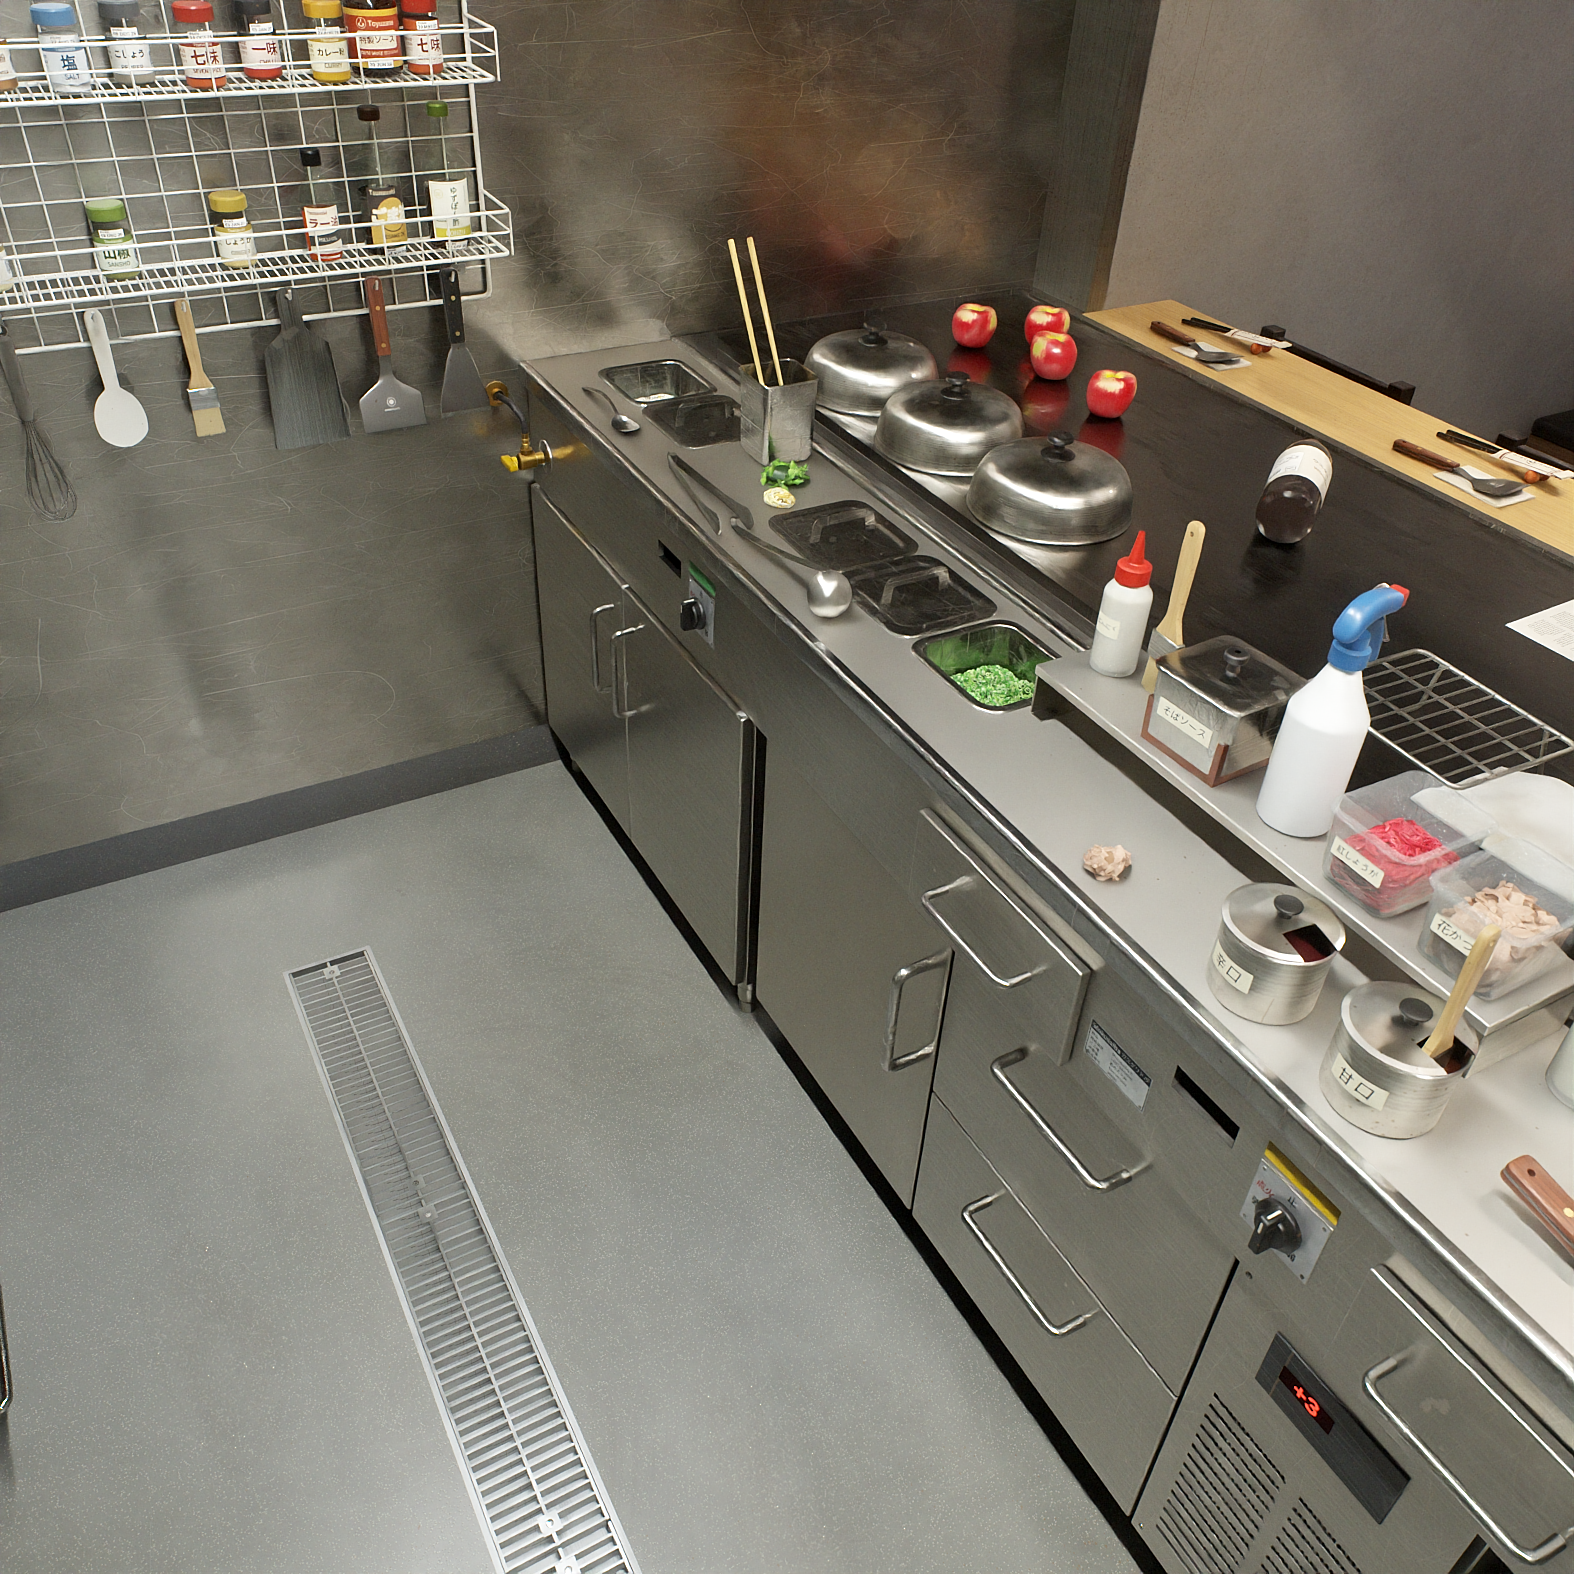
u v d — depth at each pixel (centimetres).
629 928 247.7
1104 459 193.9
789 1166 207.9
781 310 253.7
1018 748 149.6
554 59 210.3
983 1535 166.4
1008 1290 169.5
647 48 216.1
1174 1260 135.8
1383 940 117.8
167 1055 220.0
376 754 264.3
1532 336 343.0
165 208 195.1
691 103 224.3
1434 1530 113.5
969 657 170.5
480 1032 226.6
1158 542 191.3
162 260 199.3
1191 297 279.2
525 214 221.0
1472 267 317.0
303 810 263.3
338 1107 213.2
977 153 255.7
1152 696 137.7
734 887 210.3
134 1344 181.2
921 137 248.2
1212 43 247.4
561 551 241.5
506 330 230.2
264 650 240.9
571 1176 204.8
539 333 233.3
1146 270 269.3
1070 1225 151.9
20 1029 223.1
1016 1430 176.9
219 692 241.2
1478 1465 103.3
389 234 202.2
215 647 236.2
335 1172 203.7
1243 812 131.4
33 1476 167.4
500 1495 167.8
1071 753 149.3
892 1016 167.1
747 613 181.7
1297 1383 123.6
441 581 250.4
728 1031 229.0
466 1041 224.9
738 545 184.5
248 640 238.4
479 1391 181.8
